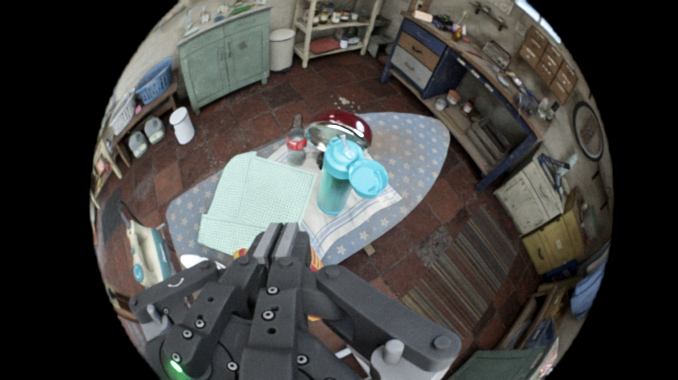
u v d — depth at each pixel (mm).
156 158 1448
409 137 778
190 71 1225
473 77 1860
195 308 55
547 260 1504
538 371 433
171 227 509
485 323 1415
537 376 414
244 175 612
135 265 312
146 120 1320
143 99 1055
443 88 1939
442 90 1966
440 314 1404
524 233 1704
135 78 908
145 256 398
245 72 1653
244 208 578
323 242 585
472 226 1727
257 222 571
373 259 1495
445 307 1430
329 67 2190
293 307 63
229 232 538
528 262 1707
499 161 1831
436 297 1452
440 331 57
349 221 620
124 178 1280
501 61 1323
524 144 1276
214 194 568
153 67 1030
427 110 2173
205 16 958
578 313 660
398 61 1867
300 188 629
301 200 617
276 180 626
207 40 1088
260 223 572
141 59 780
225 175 595
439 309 1418
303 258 105
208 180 589
